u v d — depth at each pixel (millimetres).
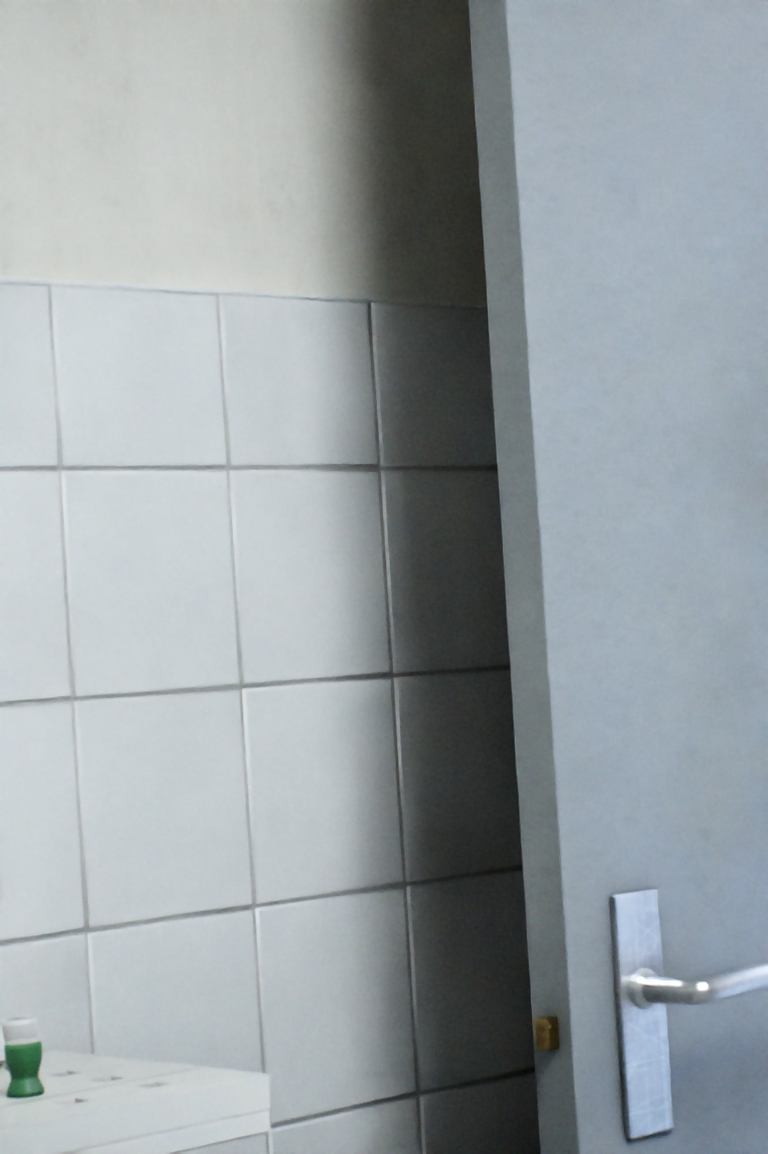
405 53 2108
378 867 2020
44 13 1873
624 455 1758
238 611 1947
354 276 2055
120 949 1853
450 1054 2056
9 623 1809
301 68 2033
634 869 1738
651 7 1804
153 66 1936
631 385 1767
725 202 1837
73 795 1835
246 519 1956
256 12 2006
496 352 1736
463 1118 2061
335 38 2059
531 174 1723
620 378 1761
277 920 1950
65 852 1827
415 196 2105
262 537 1966
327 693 1998
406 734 2049
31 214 1854
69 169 1878
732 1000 1788
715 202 1831
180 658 1906
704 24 1836
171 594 1905
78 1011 1826
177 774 1897
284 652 1972
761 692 1826
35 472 1833
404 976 2030
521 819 1728
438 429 2094
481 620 2112
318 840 1982
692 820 1775
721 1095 1775
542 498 1709
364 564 2032
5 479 1815
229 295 1961
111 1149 1536
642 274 1781
